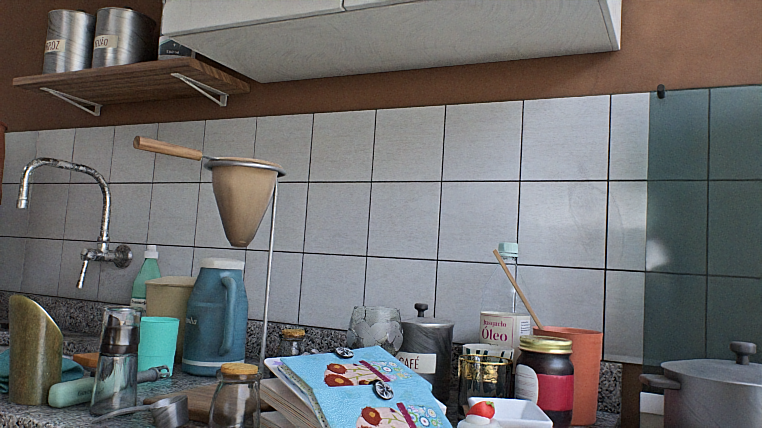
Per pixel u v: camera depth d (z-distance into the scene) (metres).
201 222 1.446
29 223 1.717
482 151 1.164
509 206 1.131
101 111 1.650
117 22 1.432
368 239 1.250
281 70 1.315
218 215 1.426
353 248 1.262
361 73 1.301
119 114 1.619
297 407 0.700
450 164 1.190
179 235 1.472
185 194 1.478
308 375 0.715
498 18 0.978
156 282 1.224
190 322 1.110
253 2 1.058
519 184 1.130
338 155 1.303
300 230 1.323
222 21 1.084
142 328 1.050
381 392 0.691
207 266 1.126
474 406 0.654
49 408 0.815
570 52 1.105
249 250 1.380
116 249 1.540
